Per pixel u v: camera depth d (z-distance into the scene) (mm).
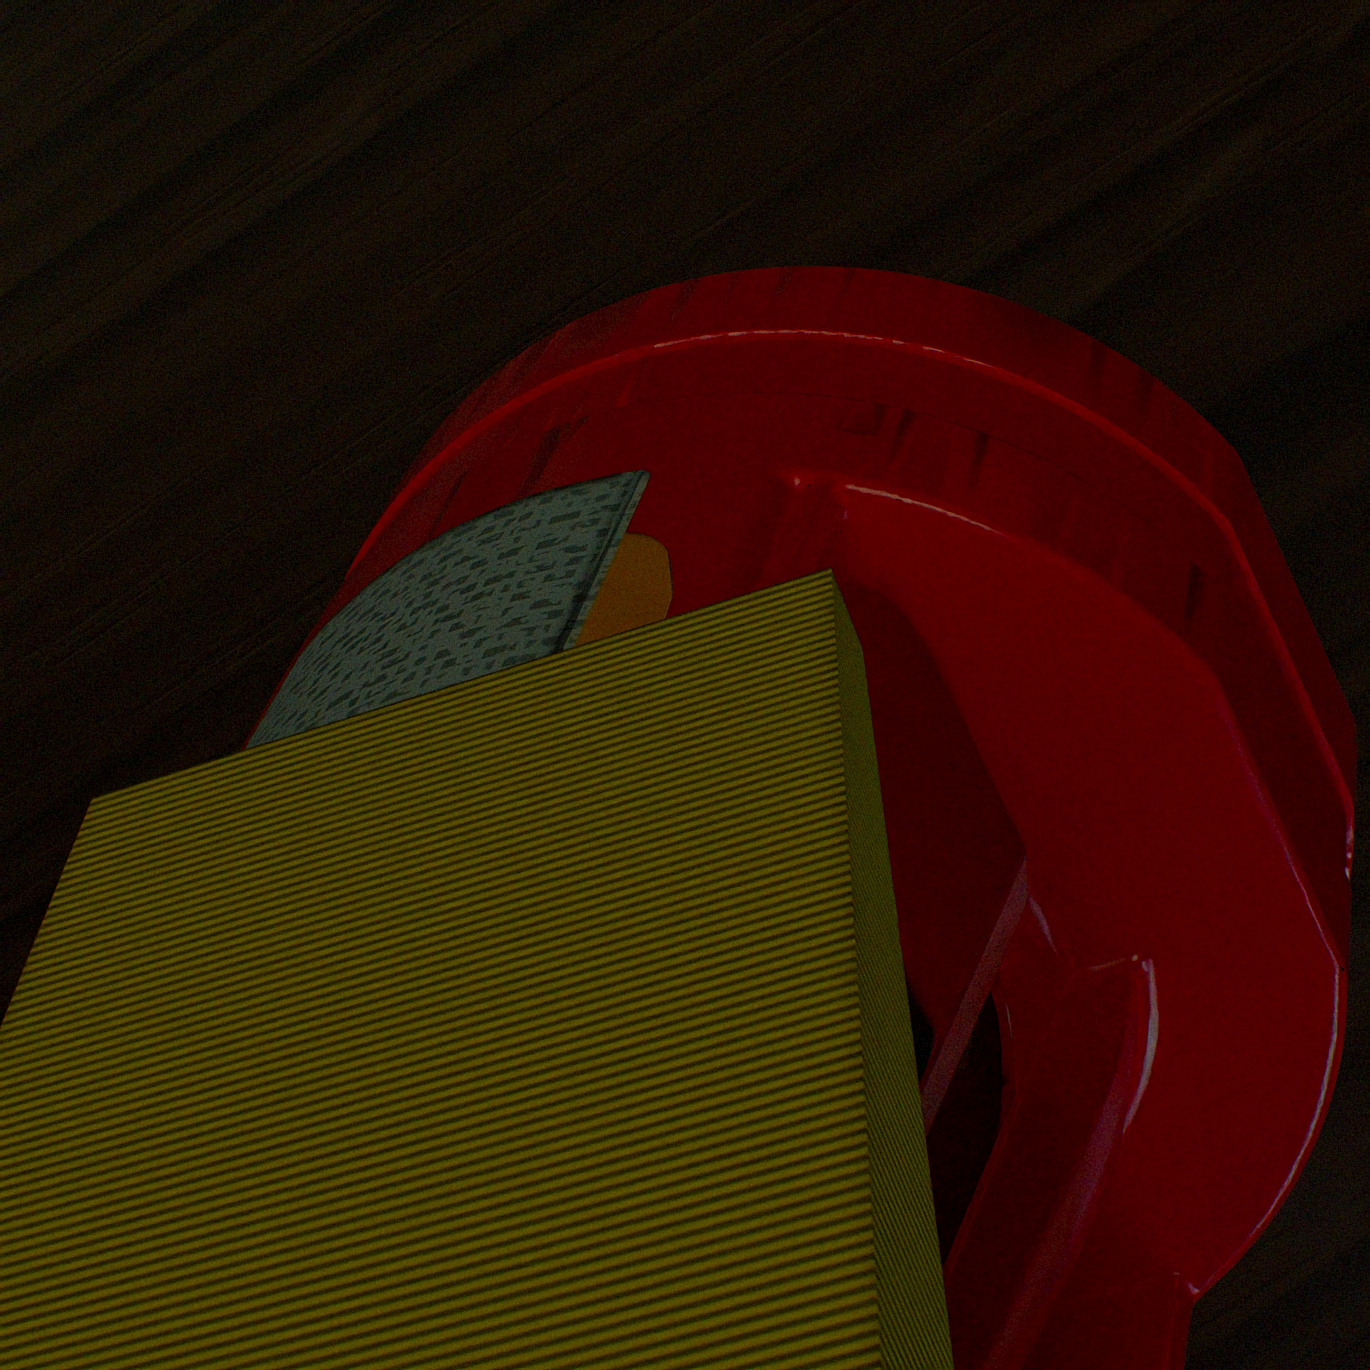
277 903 71
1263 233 368
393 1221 59
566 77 362
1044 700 107
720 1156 57
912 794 103
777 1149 57
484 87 362
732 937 64
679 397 111
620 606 98
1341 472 375
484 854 70
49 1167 65
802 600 76
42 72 361
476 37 361
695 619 77
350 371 370
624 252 367
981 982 106
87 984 71
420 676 98
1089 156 365
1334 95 364
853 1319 52
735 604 77
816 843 66
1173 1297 116
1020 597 106
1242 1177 115
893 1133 59
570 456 109
